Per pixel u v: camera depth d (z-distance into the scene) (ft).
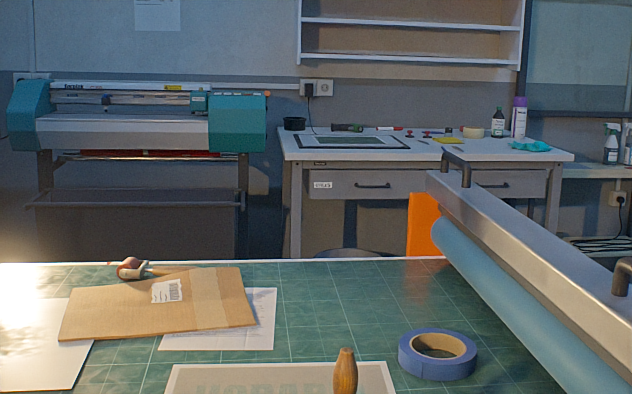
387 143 8.736
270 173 10.386
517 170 8.548
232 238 8.247
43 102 8.182
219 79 9.972
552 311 2.740
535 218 11.306
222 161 9.310
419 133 10.004
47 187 8.418
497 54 10.621
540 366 2.965
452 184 4.106
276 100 10.178
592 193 11.396
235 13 9.822
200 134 8.266
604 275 2.545
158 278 3.759
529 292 2.969
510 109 10.842
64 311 3.335
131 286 3.669
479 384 2.791
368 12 10.147
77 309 3.332
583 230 11.508
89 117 8.127
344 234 10.788
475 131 9.596
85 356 2.879
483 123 10.811
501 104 10.799
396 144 8.688
